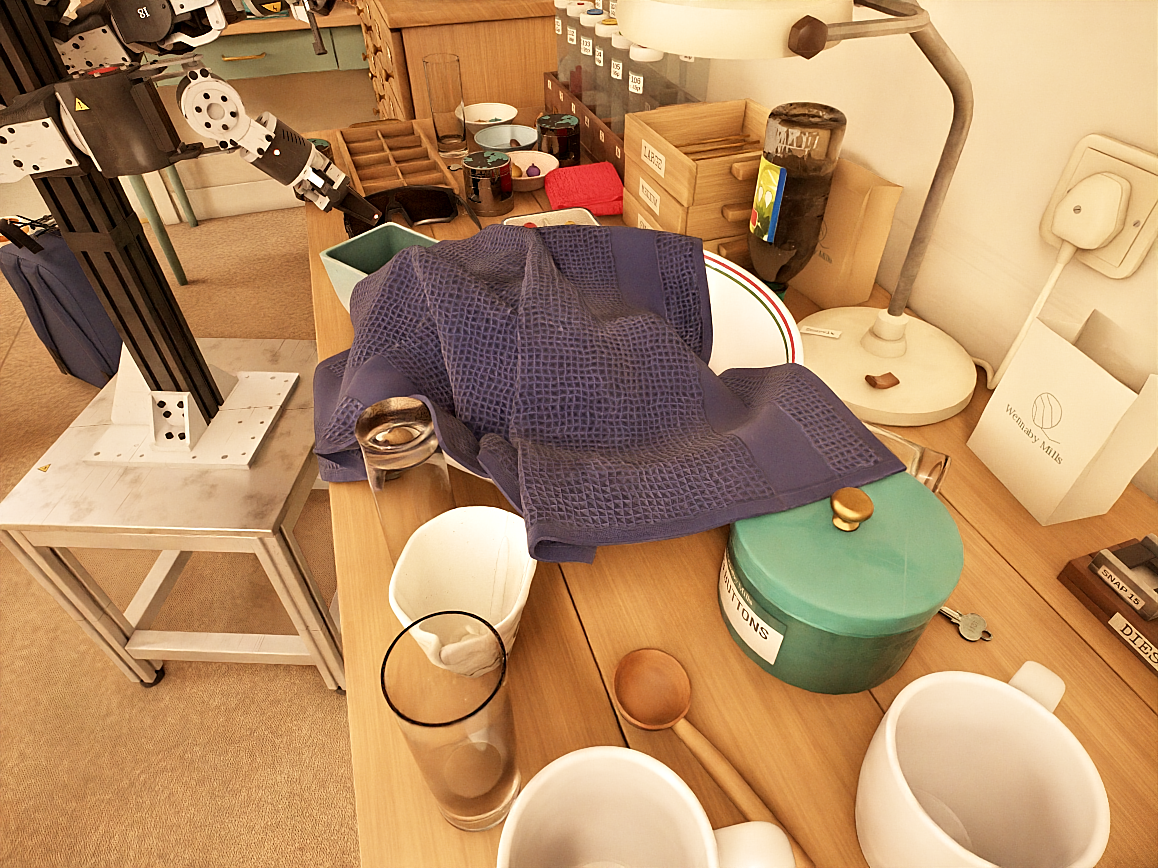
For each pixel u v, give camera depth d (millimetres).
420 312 518
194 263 2426
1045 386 484
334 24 1952
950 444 566
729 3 338
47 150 643
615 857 337
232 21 909
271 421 1069
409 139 1052
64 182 799
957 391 588
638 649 404
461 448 401
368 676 418
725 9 335
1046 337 475
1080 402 456
